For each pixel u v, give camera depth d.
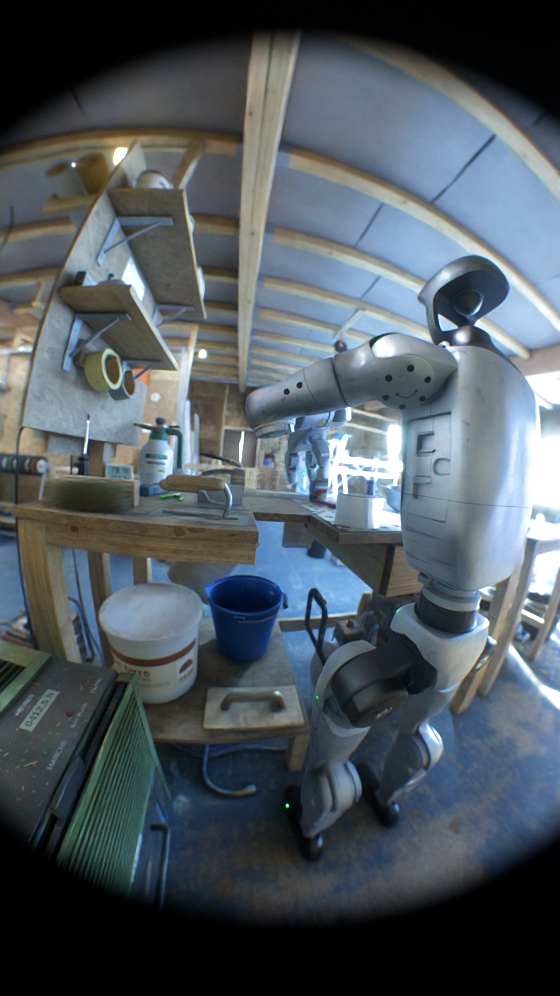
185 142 0.546
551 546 0.695
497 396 0.184
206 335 3.179
